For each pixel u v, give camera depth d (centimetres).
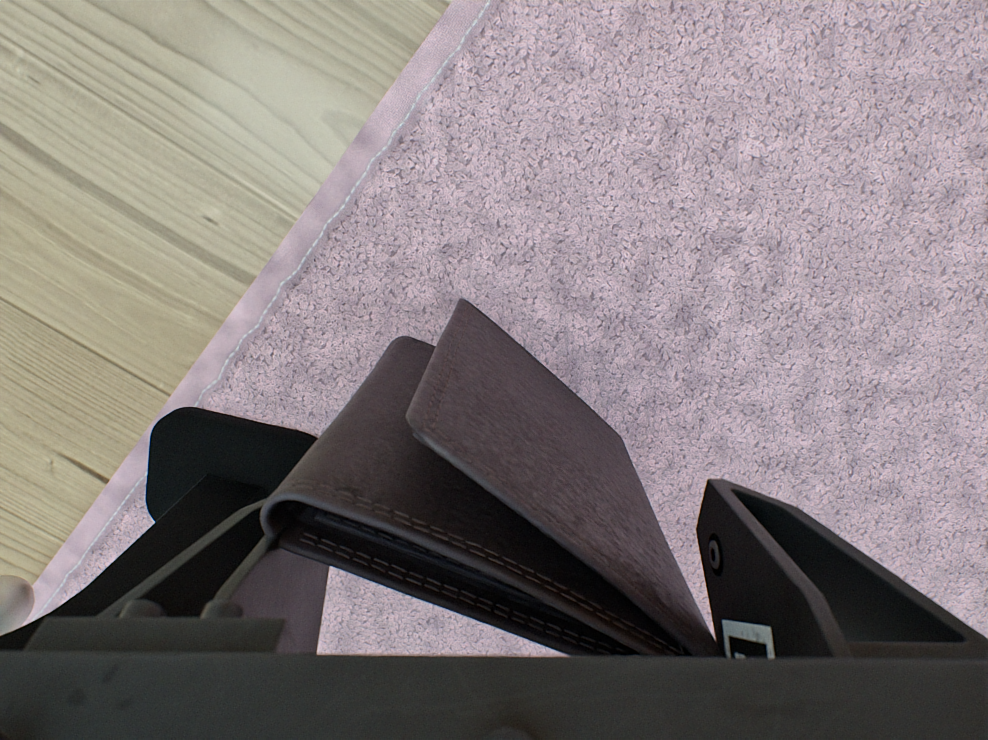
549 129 17.7
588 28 16.9
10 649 12.5
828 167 17.7
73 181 19.1
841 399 19.6
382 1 17.3
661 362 19.5
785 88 17.1
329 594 22.6
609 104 17.4
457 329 15.7
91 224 19.5
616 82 17.3
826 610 7.5
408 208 18.5
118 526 22.2
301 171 18.7
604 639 10.5
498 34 17.1
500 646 22.9
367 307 19.4
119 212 19.4
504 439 11.1
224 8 17.6
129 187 19.1
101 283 20.0
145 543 16.5
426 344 19.4
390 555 10.4
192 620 5.7
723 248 18.4
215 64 18.0
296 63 17.9
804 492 20.6
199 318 20.2
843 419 19.8
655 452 20.4
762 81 17.1
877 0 16.4
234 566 10.7
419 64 17.4
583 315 19.2
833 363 19.3
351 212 18.6
